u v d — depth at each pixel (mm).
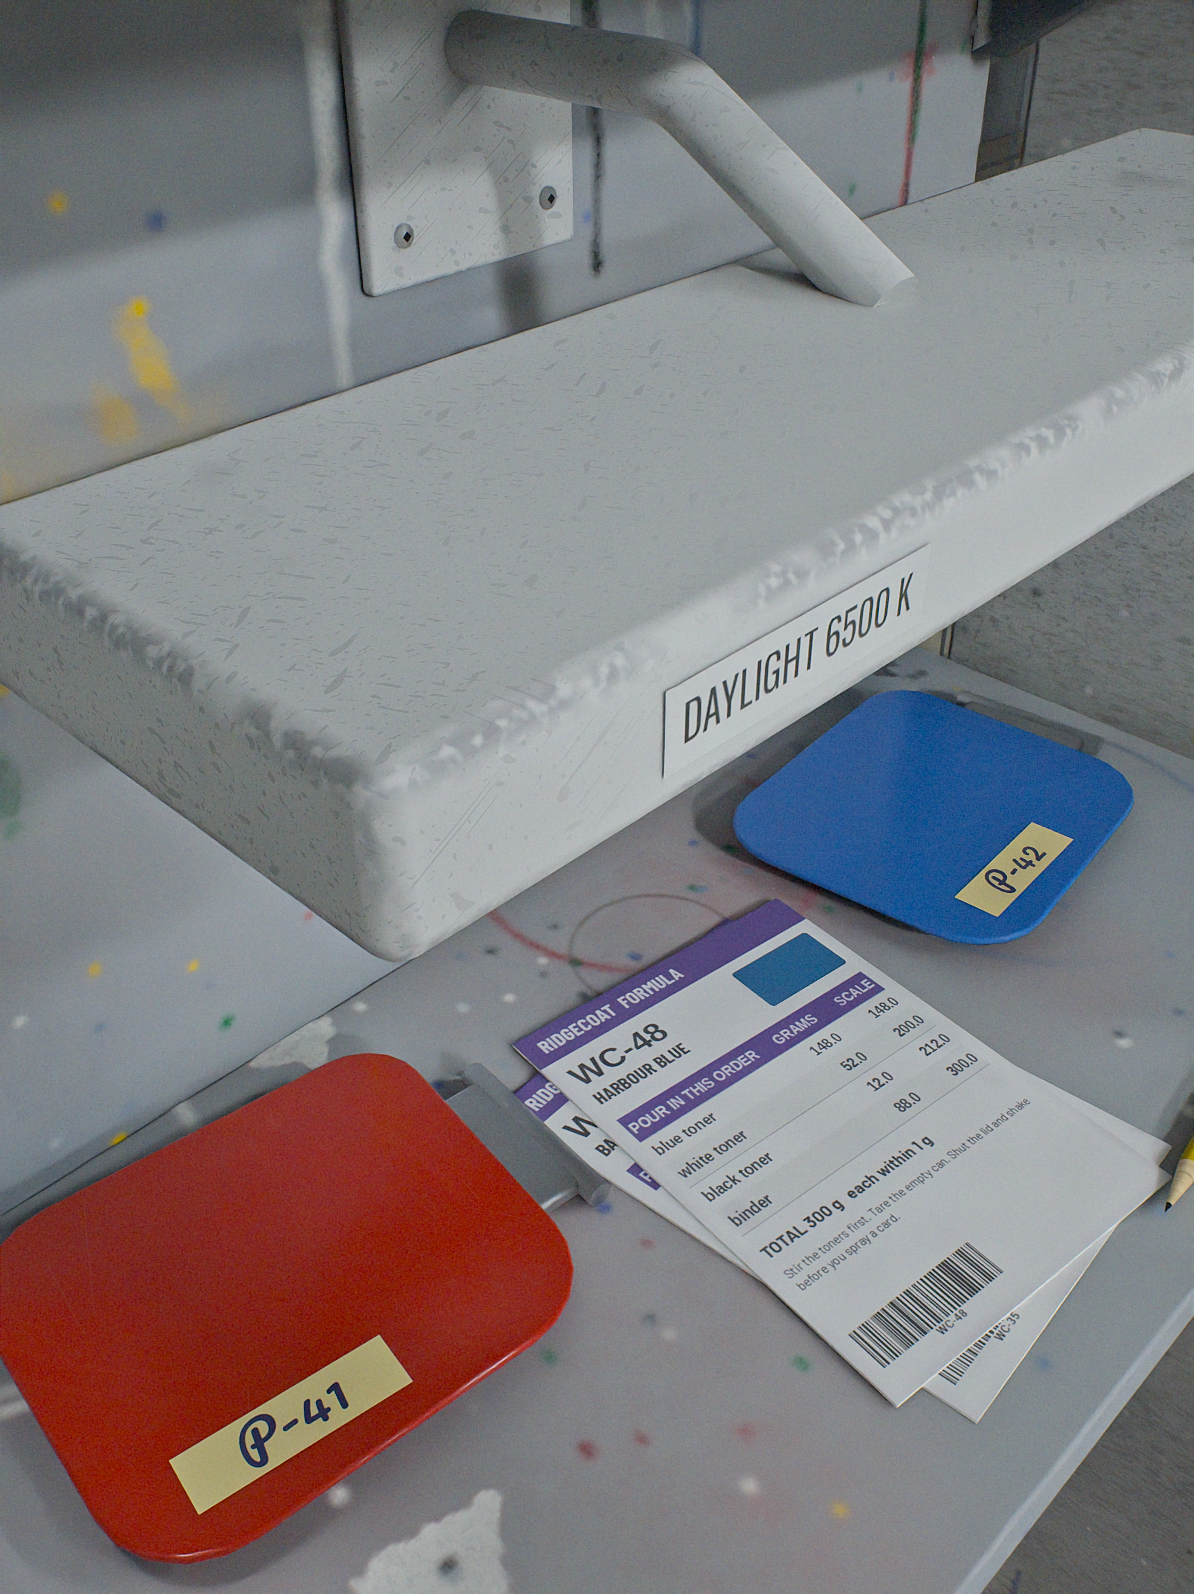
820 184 357
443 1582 378
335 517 260
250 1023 520
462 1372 411
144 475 275
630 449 283
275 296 411
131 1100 494
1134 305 349
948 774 641
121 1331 422
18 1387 409
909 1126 496
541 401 303
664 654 228
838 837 606
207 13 365
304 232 409
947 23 574
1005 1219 465
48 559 248
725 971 558
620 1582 378
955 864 591
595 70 377
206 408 410
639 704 227
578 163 470
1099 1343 432
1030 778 638
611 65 374
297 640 225
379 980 559
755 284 364
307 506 263
